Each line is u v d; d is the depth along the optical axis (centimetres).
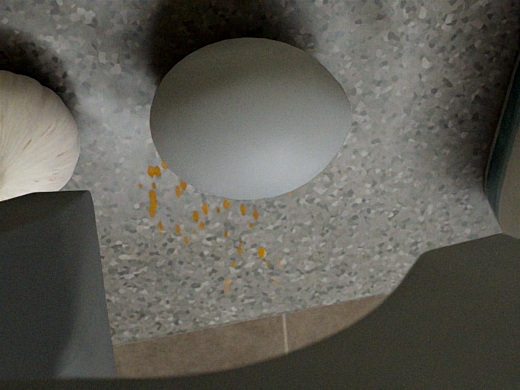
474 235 39.7
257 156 26.5
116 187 33.7
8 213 12.9
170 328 39.4
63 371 13.5
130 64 30.5
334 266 39.1
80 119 31.5
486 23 32.5
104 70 30.4
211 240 36.5
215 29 30.3
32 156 27.8
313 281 39.4
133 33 29.8
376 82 33.2
